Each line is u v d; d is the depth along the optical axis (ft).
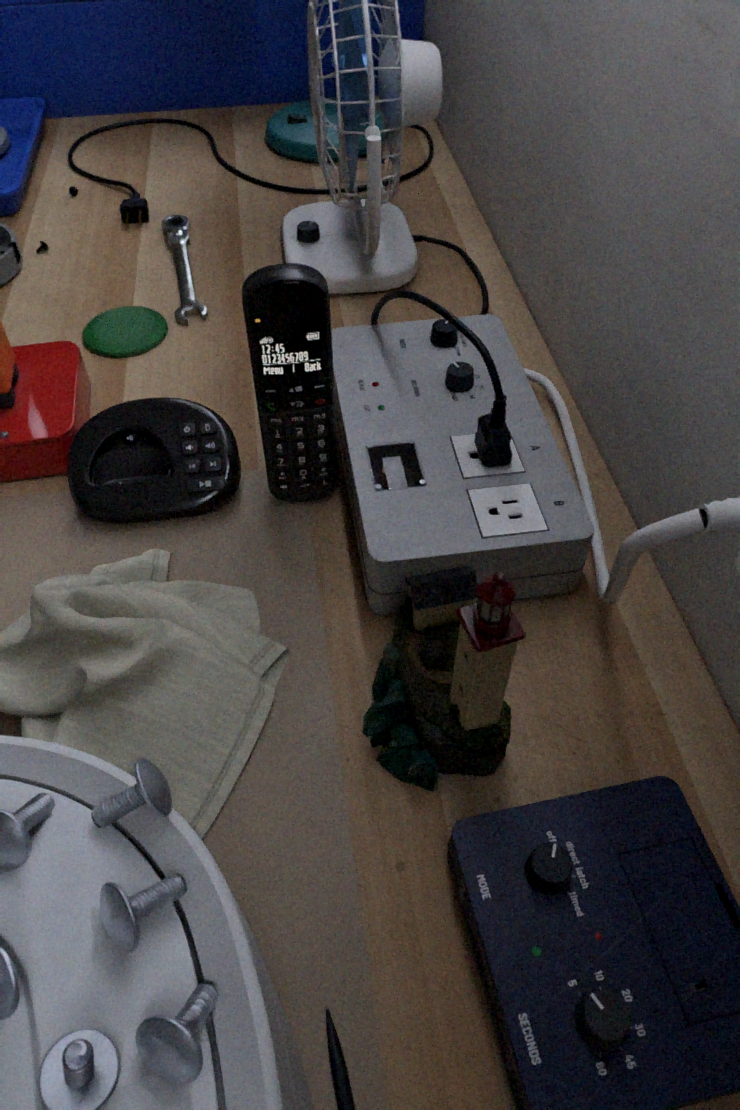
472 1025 1.135
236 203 2.777
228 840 1.306
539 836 1.204
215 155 3.009
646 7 1.472
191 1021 0.562
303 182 2.878
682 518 0.856
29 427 1.817
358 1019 1.136
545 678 1.509
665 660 1.532
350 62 2.024
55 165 2.992
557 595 1.638
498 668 1.186
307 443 1.668
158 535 1.750
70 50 3.134
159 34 3.136
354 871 1.272
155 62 3.207
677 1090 0.993
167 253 2.558
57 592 1.402
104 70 3.203
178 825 0.664
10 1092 0.531
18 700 1.406
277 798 1.353
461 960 1.191
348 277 2.330
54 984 0.572
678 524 0.857
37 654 1.460
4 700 1.404
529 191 2.217
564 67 1.878
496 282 2.424
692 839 1.200
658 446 1.624
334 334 1.944
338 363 1.867
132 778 0.686
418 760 1.325
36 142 3.038
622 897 1.145
